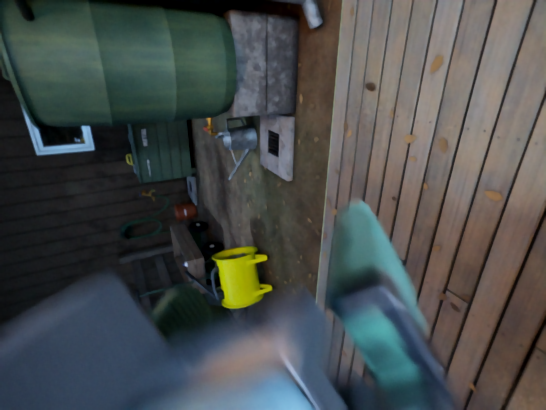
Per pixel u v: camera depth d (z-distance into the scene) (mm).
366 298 63
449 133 1040
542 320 905
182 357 62
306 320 54
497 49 877
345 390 64
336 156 1584
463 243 1068
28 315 4356
